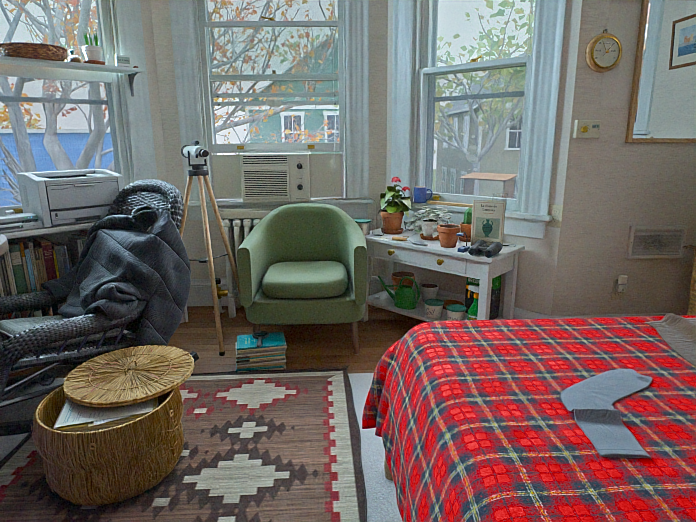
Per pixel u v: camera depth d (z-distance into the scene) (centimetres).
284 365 234.4
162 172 299.8
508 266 244.4
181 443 162.0
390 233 279.6
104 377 162.1
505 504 67.5
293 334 274.6
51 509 141.6
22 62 225.6
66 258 239.9
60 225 229.7
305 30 287.5
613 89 220.2
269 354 229.8
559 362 110.4
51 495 147.4
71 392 153.4
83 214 232.3
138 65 276.4
